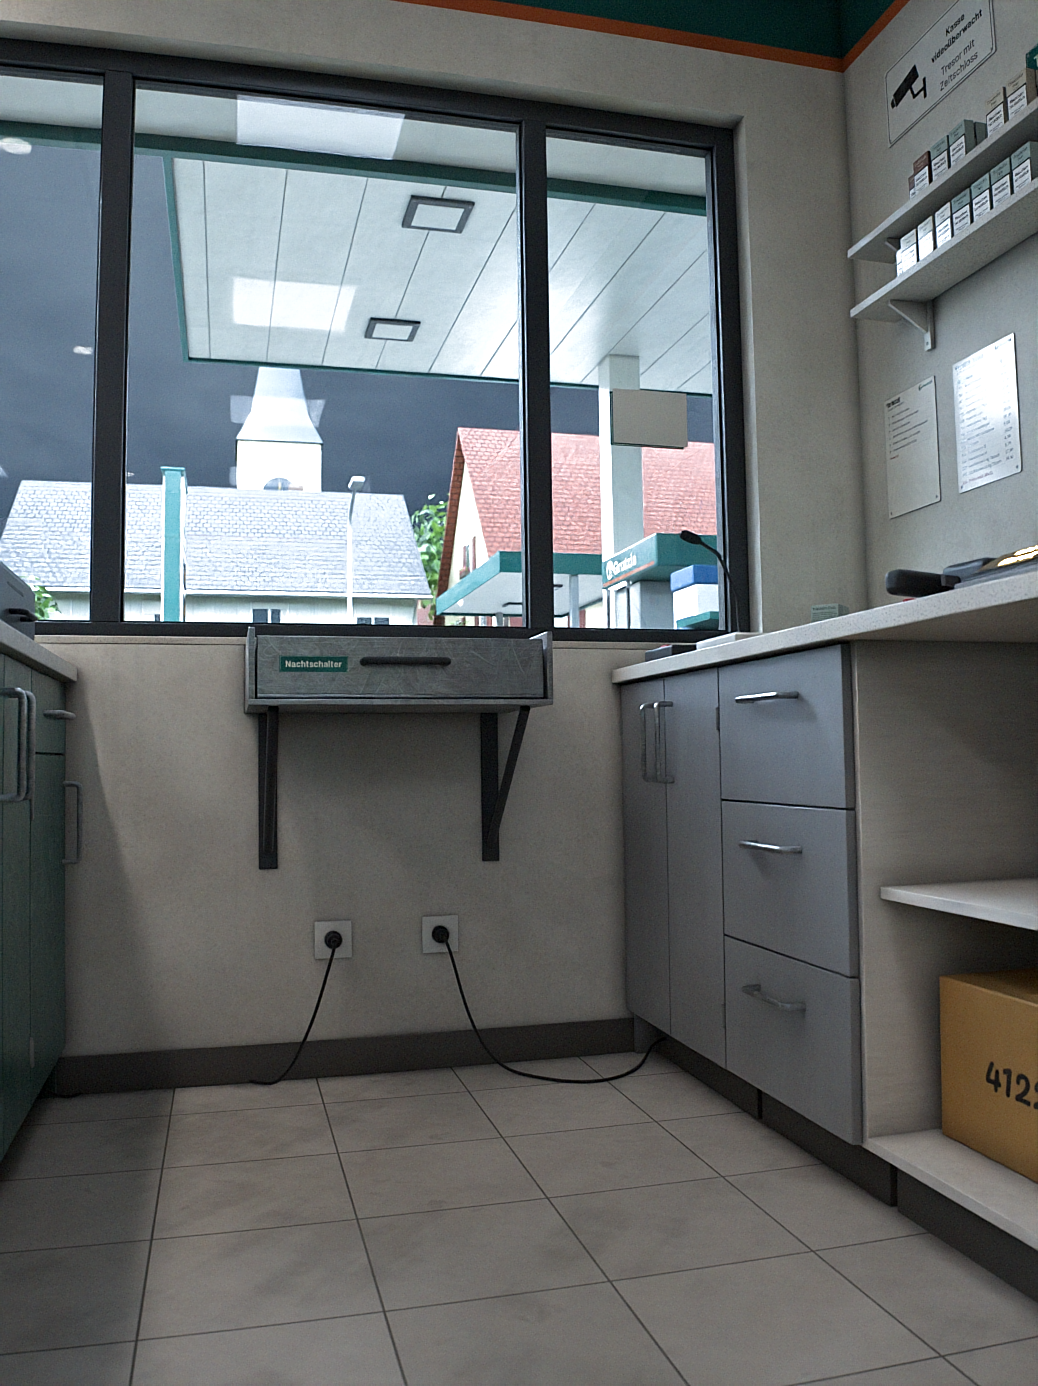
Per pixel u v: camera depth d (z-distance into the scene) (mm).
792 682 1859
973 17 2417
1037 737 1780
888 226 2522
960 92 2474
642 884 2529
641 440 2834
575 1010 2609
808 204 2902
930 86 2578
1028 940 1753
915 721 1725
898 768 1712
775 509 2820
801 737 1829
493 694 2243
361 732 2524
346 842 2501
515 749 2350
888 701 1715
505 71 2711
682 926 2305
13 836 1771
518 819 2603
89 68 2525
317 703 2138
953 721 1742
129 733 2398
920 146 2627
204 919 2413
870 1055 1671
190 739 2430
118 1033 2354
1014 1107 1502
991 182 2185
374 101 2696
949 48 2504
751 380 2846
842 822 1705
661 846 2419
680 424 2865
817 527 2847
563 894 2619
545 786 2624
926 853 1716
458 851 2563
